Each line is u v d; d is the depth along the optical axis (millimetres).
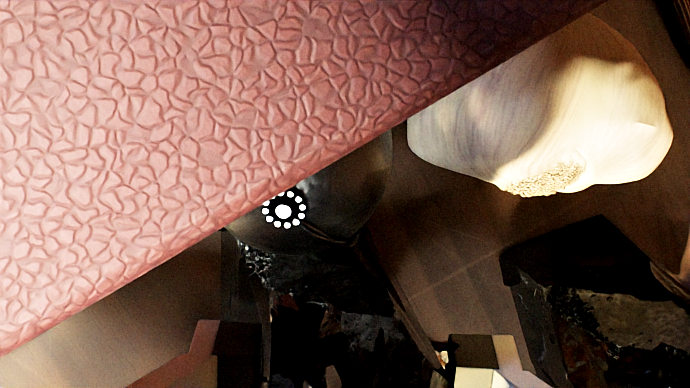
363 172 203
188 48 112
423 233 299
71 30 108
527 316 305
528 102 235
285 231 201
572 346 280
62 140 111
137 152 114
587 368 277
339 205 201
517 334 318
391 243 297
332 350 213
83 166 112
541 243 304
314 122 118
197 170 116
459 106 241
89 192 113
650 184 314
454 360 217
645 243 320
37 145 110
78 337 281
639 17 296
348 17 115
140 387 197
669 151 312
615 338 255
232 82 114
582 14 124
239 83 114
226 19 112
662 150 258
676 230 321
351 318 208
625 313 260
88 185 113
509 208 304
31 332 117
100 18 108
